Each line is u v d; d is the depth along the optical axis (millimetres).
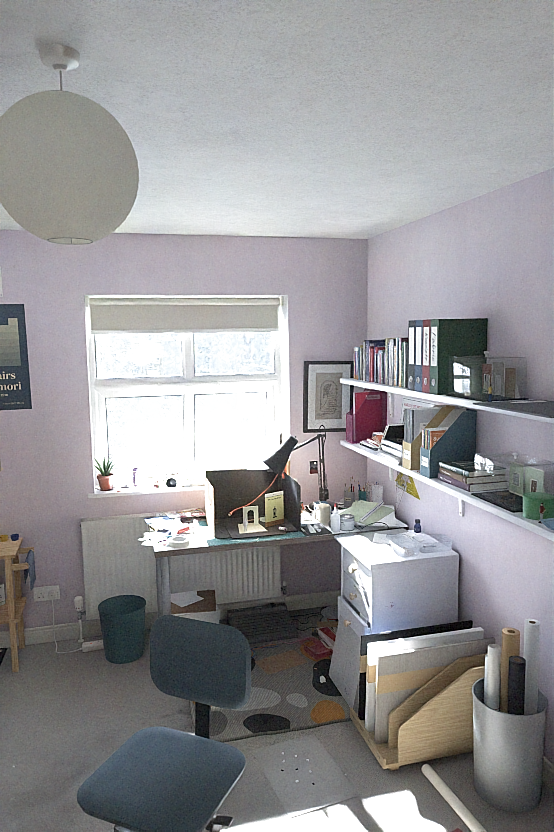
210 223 3386
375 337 3979
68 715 3055
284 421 4154
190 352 4018
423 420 3047
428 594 3054
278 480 3760
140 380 3961
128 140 1347
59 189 1249
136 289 3703
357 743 2810
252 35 1280
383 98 1632
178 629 2197
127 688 3279
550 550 2468
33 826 2367
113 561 3766
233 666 2115
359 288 4050
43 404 3646
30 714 3069
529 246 2504
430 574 3044
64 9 1169
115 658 3519
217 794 1912
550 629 2491
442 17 1221
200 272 3785
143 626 3591
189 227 3499
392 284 3709
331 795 2493
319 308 3998
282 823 2359
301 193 2705
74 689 3279
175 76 1474
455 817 2376
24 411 3625
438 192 2732
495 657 2408
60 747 2818
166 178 2414
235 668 2113
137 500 3847
